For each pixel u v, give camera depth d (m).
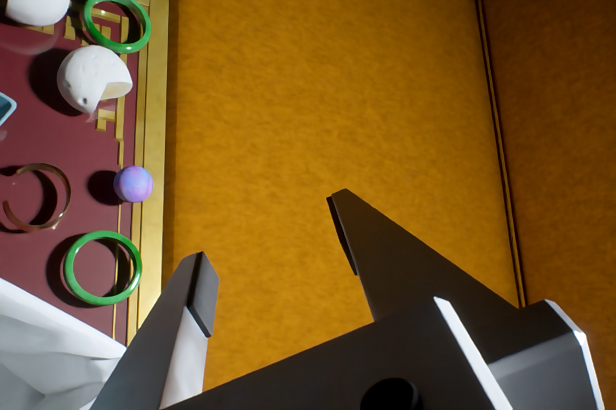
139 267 0.517
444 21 1.185
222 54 0.843
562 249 1.017
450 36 1.184
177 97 0.795
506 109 1.161
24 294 0.344
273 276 0.793
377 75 1.024
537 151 1.085
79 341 0.356
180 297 0.152
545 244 1.048
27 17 0.507
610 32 0.985
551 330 0.083
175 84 0.802
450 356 0.057
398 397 0.053
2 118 0.475
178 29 0.825
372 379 0.059
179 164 0.768
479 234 1.072
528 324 0.086
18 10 0.500
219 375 0.713
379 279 0.119
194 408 0.067
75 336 0.355
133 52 0.577
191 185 0.762
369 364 0.061
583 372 0.083
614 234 0.939
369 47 1.032
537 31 1.115
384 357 0.061
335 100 0.948
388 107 1.018
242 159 0.816
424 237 0.985
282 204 0.834
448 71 1.149
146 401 0.114
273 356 0.762
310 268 0.832
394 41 1.077
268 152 0.844
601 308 0.944
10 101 0.482
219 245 0.760
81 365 0.369
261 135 0.845
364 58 1.016
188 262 0.172
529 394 0.083
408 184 0.996
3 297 0.337
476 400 0.051
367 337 0.065
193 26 0.829
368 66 1.017
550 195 1.050
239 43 0.866
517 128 1.132
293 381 0.064
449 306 0.066
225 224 0.773
